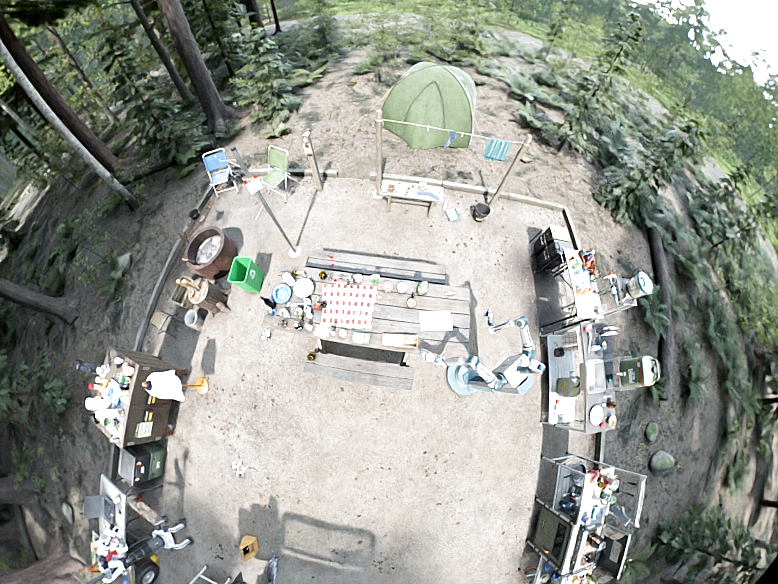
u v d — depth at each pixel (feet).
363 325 7.209
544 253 10.048
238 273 9.775
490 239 11.526
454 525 5.483
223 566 4.050
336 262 9.492
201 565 3.831
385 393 8.345
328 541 5.298
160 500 5.236
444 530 5.409
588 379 5.708
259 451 7.124
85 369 4.250
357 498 6.305
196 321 9.121
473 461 6.798
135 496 4.989
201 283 9.054
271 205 13.010
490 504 5.772
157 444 6.628
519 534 4.803
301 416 7.916
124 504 3.425
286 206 12.909
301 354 9.121
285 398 8.246
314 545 5.169
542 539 3.959
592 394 5.299
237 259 9.650
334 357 7.744
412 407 8.041
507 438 7.092
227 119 17.723
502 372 4.933
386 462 7.026
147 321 9.470
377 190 12.645
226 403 8.007
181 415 7.533
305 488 6.469
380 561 4.808
